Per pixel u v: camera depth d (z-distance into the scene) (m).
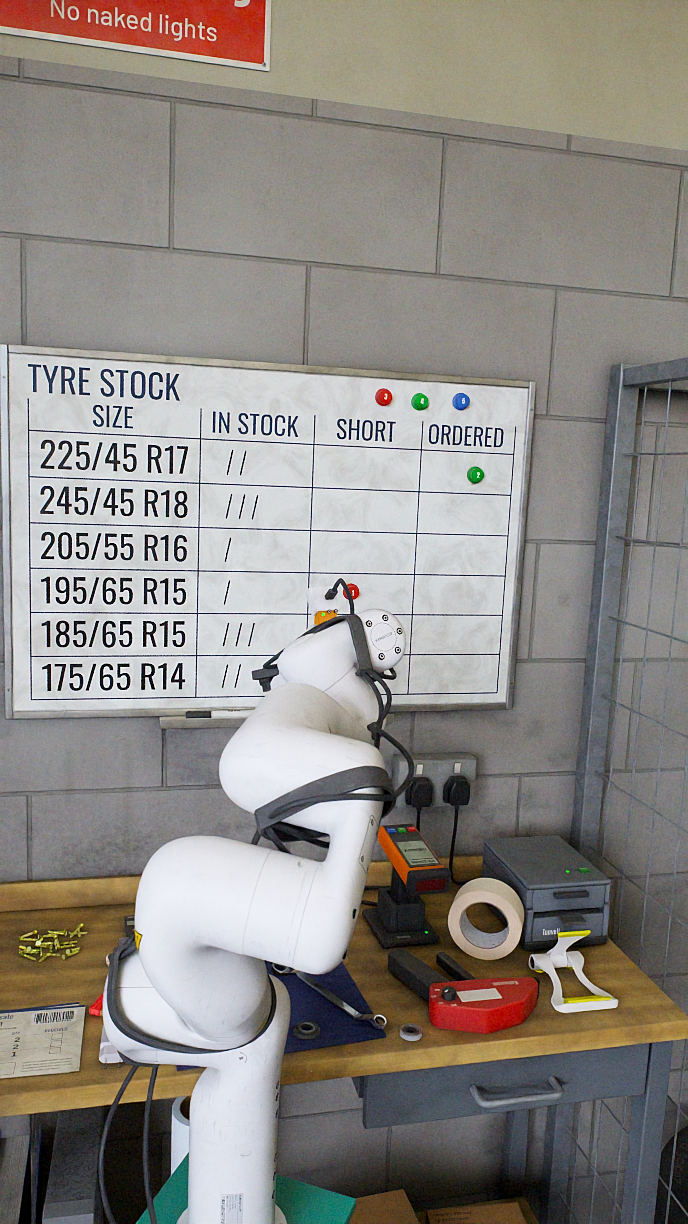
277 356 1.552
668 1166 1.777
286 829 0.794
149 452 1.517
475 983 1.355
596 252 1.650
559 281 1.643
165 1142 1.738
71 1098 1.151
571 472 1.708
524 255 1.621
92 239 1.457
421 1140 1.868
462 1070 1.296
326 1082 1.797
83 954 1.460
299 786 0.772
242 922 0.714
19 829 1.580
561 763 1.802
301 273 1.539
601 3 1.581
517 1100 1.279
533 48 1.566
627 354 1.695
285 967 1.427
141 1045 0.853
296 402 1.559
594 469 1.717
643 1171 1.405
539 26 1.563
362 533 1.622
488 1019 1.293
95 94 1.424
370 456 1.603
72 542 1.512
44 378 1.462
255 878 0.723
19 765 1.563
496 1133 1.907
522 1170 1.879
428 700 1.702
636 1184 1.411
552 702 1.776
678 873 1.907
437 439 1.626
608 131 1.620
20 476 1.477
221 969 0.761
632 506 1.748
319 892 0.719
